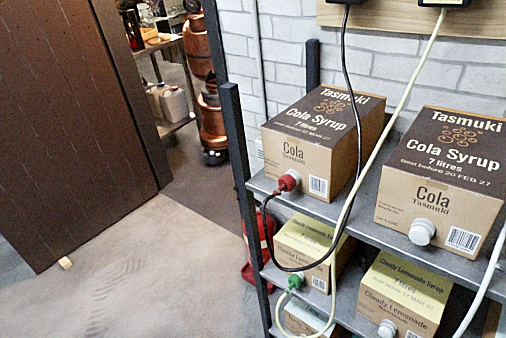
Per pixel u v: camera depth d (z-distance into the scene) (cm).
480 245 58.7
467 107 80.3
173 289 171.5
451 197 56.8
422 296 81.9
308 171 75.5
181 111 272.4
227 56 121.7
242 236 196.8
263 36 106.6
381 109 84.8
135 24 210.8
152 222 213.4
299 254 97.7
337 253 95.6
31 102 155.7
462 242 60.5
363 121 77.3
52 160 171.9
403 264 89.8
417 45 79.7
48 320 164.1
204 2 112.4
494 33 67.9
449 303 96.2
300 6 93.0
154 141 222.5
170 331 153.4
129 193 216.2
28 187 167.2
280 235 102.2
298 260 99.7
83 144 181.4
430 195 59.1
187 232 203.5
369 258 111.2
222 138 241.2
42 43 151.3
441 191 57.4
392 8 76.9
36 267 184.6
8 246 208.0
